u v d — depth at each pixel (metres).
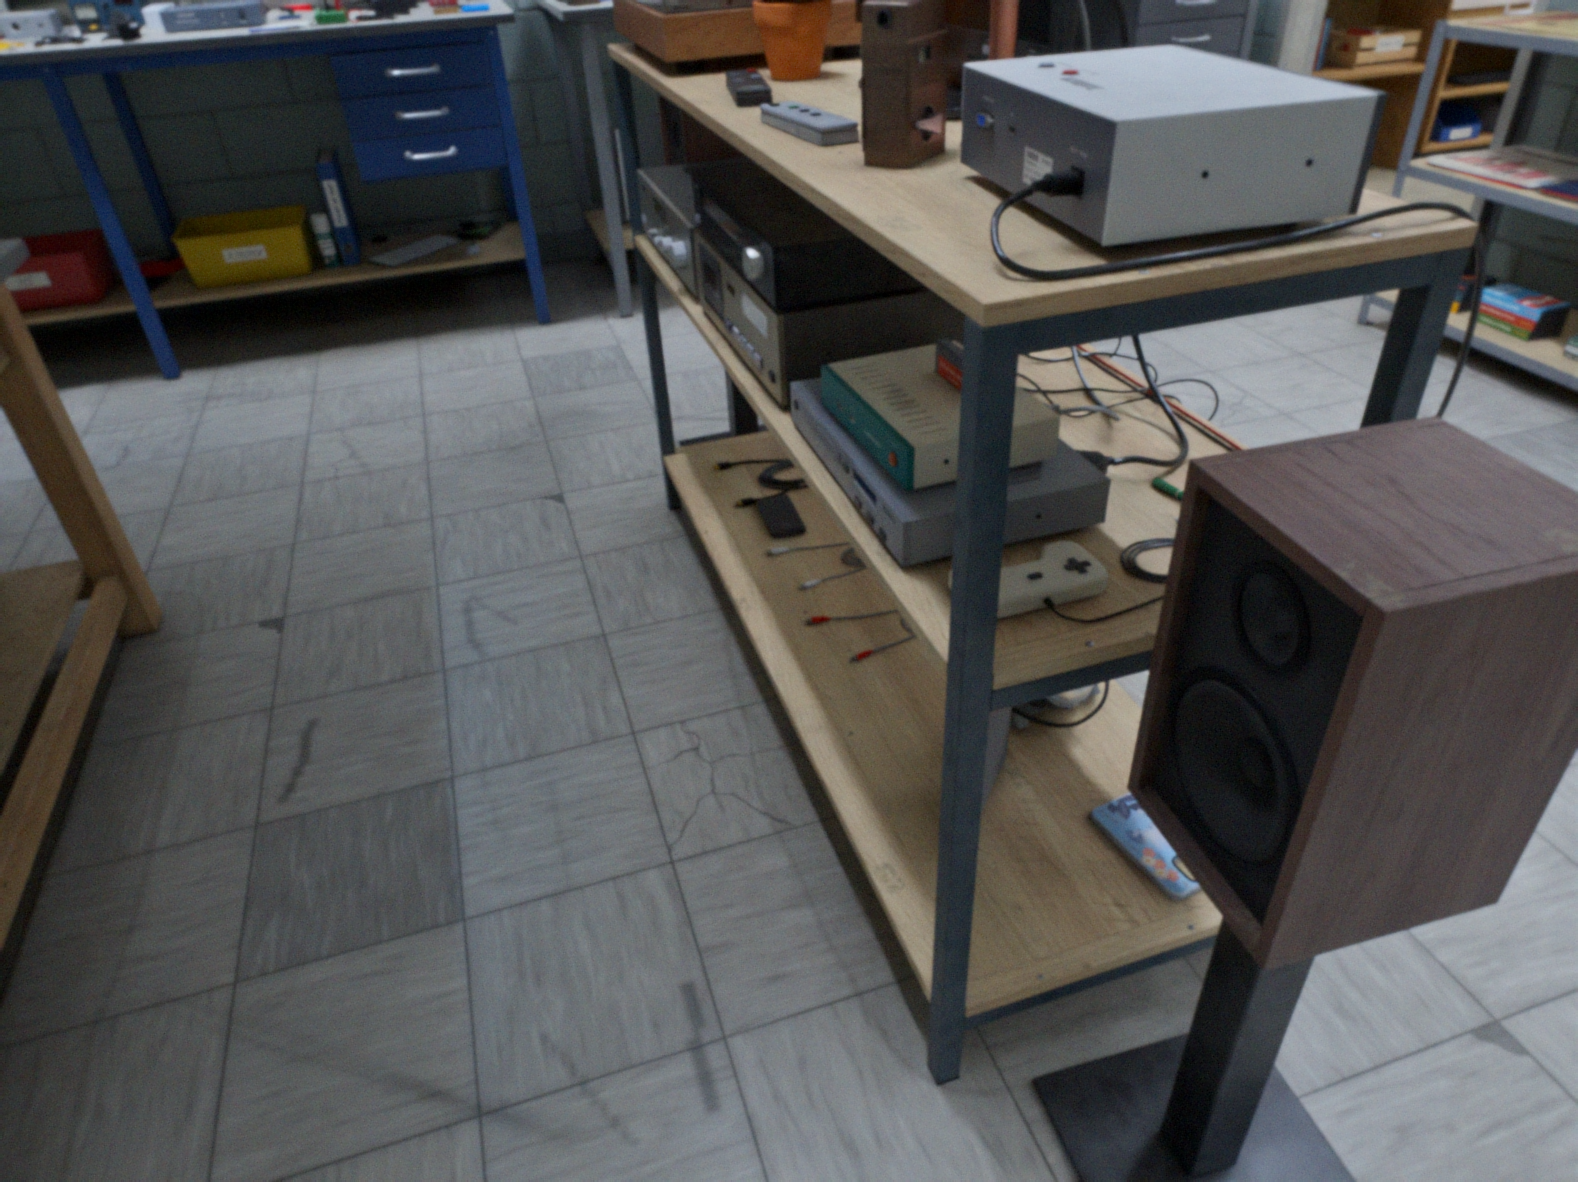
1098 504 1.064
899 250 0.823
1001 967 1.215
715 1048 1.299
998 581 0.844
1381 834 0.721
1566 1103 1.198
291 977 1.410
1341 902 0.757
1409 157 2.867
